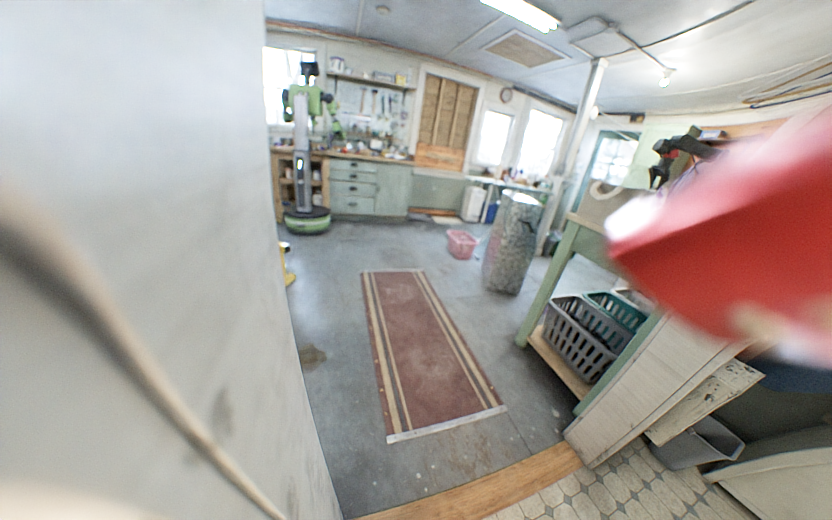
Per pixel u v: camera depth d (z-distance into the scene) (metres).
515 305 1.906
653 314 0.760
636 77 2.142
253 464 0.096
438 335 1.459
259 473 0.101
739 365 0.629
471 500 0.708
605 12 1.396
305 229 2.435
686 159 2.479
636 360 0.695
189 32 0.056
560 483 0.774
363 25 2.237
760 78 1.740
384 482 0.732
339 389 1.034
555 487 0.761
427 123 3.407
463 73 3.130
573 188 4.269
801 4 1.236
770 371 0.745
